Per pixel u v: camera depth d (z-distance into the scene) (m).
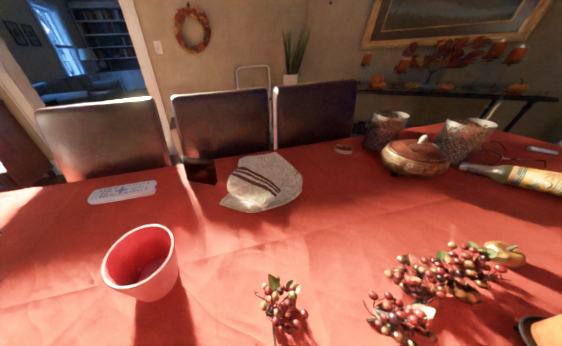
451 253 0.312
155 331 0.266
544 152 0.603
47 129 0.612
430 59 1.487
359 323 0.261
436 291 0.258
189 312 0.283
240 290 0.306
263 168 0.548
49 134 0.617
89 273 0.343
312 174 0.574
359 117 2.111
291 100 0.741
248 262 0.345
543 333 0.213
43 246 0.399
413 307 0.247
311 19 1.868
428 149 0.475
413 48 1.541
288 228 0.406
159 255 0.351
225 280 0.320
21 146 1.662
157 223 0.438
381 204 0.452
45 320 0.284
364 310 0.274
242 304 0.288
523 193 0.459
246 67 1.969
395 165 0.511
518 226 0.380
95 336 0.264
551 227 0.375
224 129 0.725
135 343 0.256
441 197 0.462
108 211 0.481
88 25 5.369
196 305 0.291
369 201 0.463
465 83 1.575
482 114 1.580
